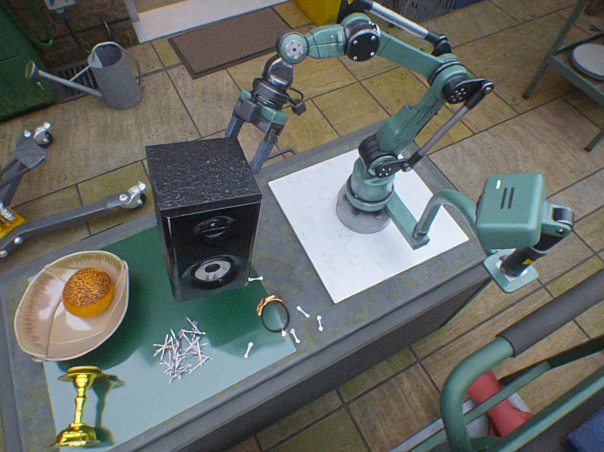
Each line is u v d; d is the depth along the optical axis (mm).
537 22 2417
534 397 1297
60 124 1936
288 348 818
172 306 863
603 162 1829
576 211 1684
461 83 630
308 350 817
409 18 2415
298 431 1246
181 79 2114
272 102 566
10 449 732
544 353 1372
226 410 772
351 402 1291
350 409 1276
